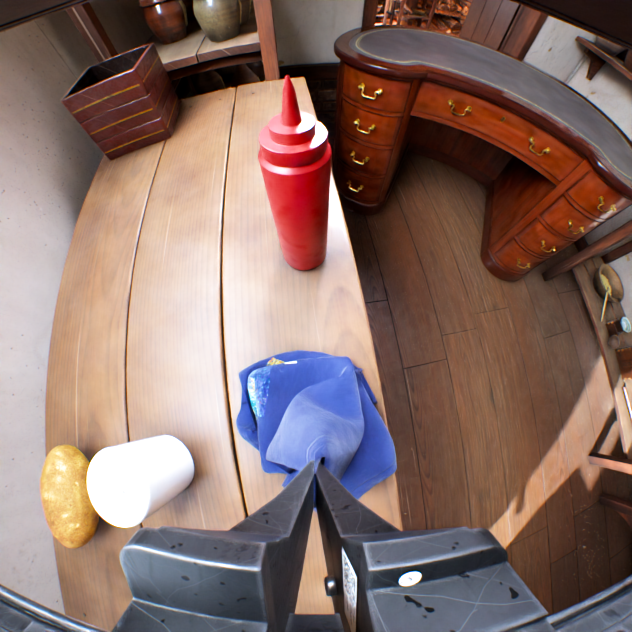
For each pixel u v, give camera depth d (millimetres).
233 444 243
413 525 835
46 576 178
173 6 354
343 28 804
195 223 321
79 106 258
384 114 709
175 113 404
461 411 985
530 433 938
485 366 1044
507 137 647
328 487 77
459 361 1053
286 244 248
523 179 924
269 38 386
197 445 237
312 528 213
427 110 689
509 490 860
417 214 1289
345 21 772
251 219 322
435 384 1024
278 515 58
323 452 106
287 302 287
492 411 980
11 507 176
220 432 243
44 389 282
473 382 1023
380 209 1260
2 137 206
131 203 339
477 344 1076
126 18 425
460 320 1111
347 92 704
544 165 637
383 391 1018
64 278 298
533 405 980
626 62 546
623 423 745
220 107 419
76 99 246
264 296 289
